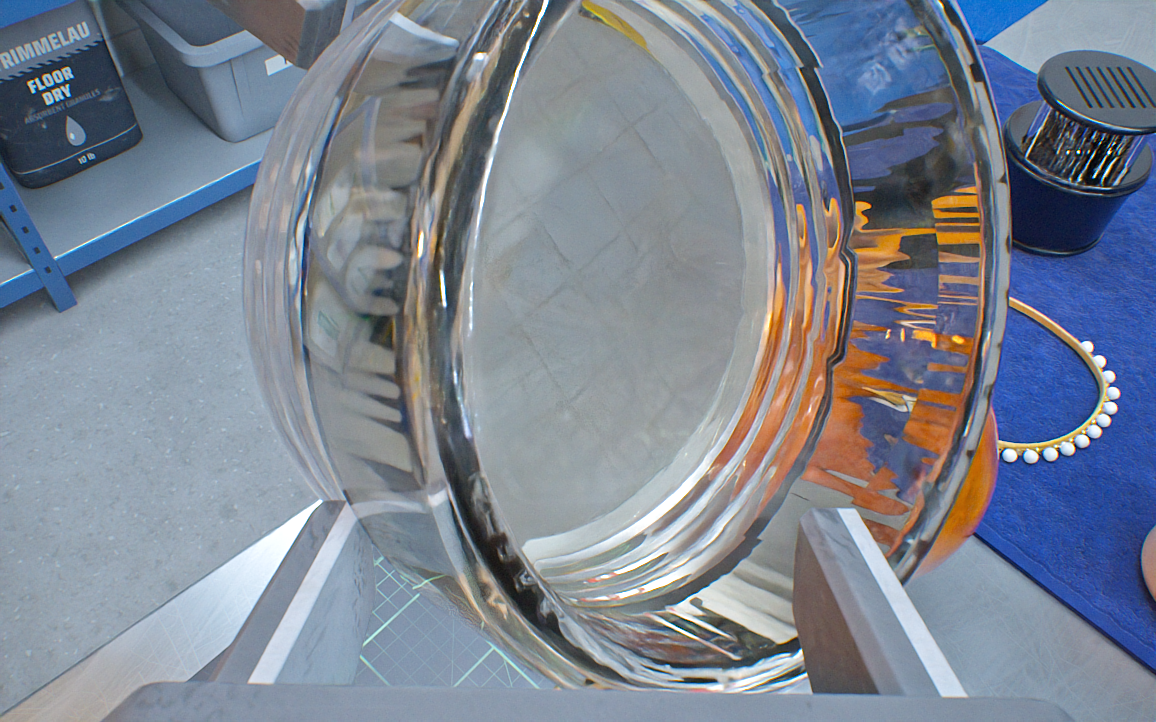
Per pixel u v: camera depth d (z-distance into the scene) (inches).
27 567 58.30
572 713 3.63
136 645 19.44
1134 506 21.98
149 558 58.90
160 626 19.70
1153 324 25.55
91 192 72.64
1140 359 24.77
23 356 68.50
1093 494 22.15
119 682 18.96
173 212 72.70
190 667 19.19
